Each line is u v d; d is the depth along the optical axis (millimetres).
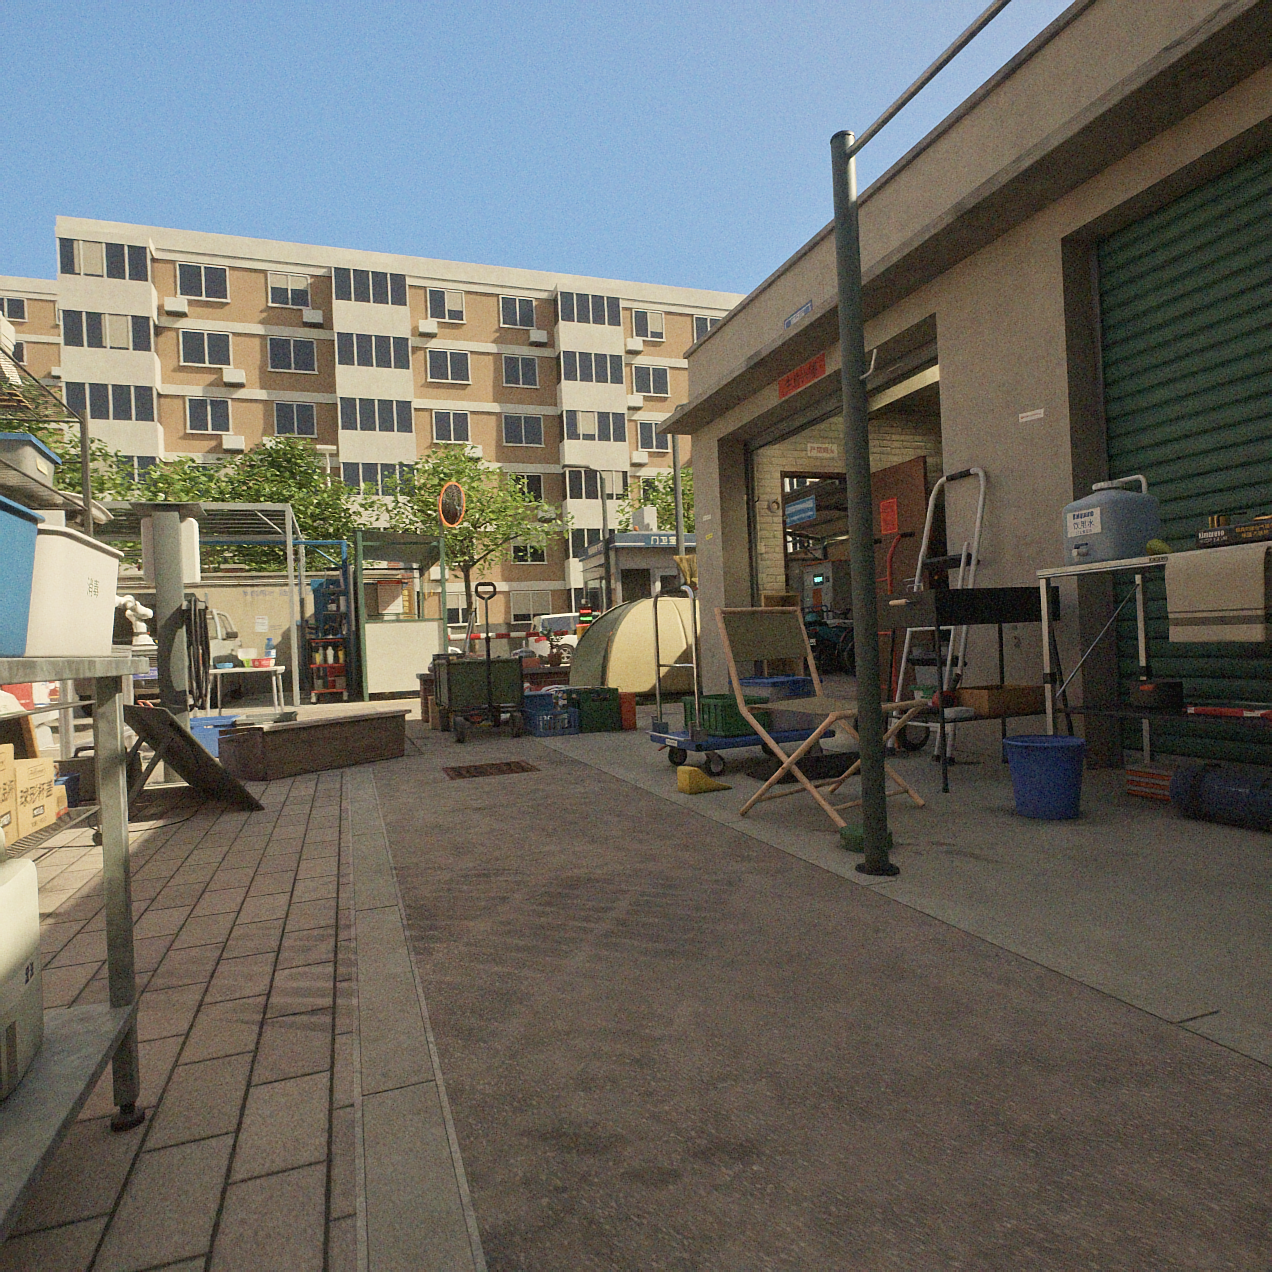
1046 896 1786
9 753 2199
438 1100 1080
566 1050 1204
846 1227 818
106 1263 816
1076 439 3308
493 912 1852
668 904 1851
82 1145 1020
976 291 3740
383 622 10674
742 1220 835
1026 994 1316
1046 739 2665
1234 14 2342
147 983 1532
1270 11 2323
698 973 1460
